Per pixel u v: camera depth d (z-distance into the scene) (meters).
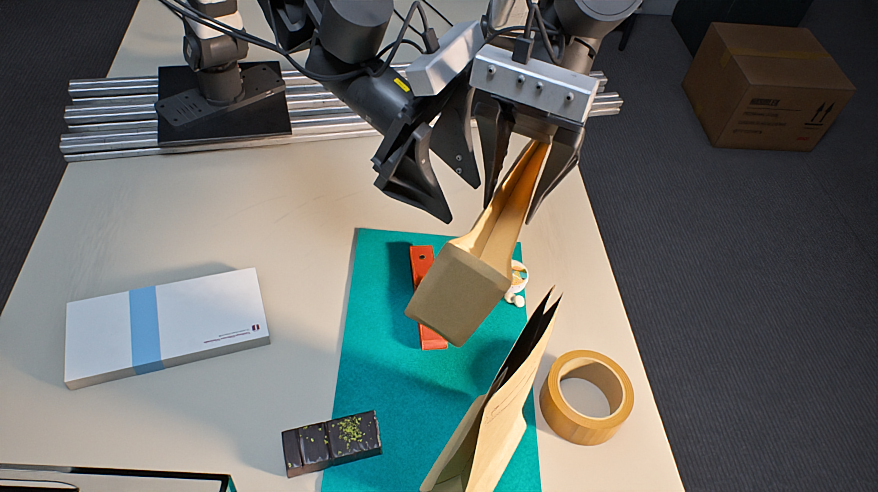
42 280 0.794
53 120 2.040
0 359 0.720
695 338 1.771
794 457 1.569
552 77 0.440
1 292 1.612
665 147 2.324
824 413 1.661
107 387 0.713
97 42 2.335
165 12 1.211
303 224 0.904
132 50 1.122
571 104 0.442
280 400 0.726
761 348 1.775
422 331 0.786
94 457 0.662
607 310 0.867
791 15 2.543
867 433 1.638
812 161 2.370
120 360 0.713
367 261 0.870
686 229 2.054
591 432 0.704
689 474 1.507
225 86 0.960
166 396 0.714
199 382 0.729
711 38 2.386
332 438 0.679
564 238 0.946
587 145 2.279
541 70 0.445
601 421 0.704
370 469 0.683
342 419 0.694
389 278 0.855
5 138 1.963
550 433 0.738
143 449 0.673
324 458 0.664
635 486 0.709
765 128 2.297
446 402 0.745
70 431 0.677
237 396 0.723
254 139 0.990
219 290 0.789
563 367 0.743
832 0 3.287
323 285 0.838
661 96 2.539
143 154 0.952
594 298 0.878
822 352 1.791
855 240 2.112
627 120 2.407
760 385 1.694
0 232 1.732
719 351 1.751
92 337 0.728
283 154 0.994
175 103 0.972
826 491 1.521
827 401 1.686
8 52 2.236
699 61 2.467
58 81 2.167
